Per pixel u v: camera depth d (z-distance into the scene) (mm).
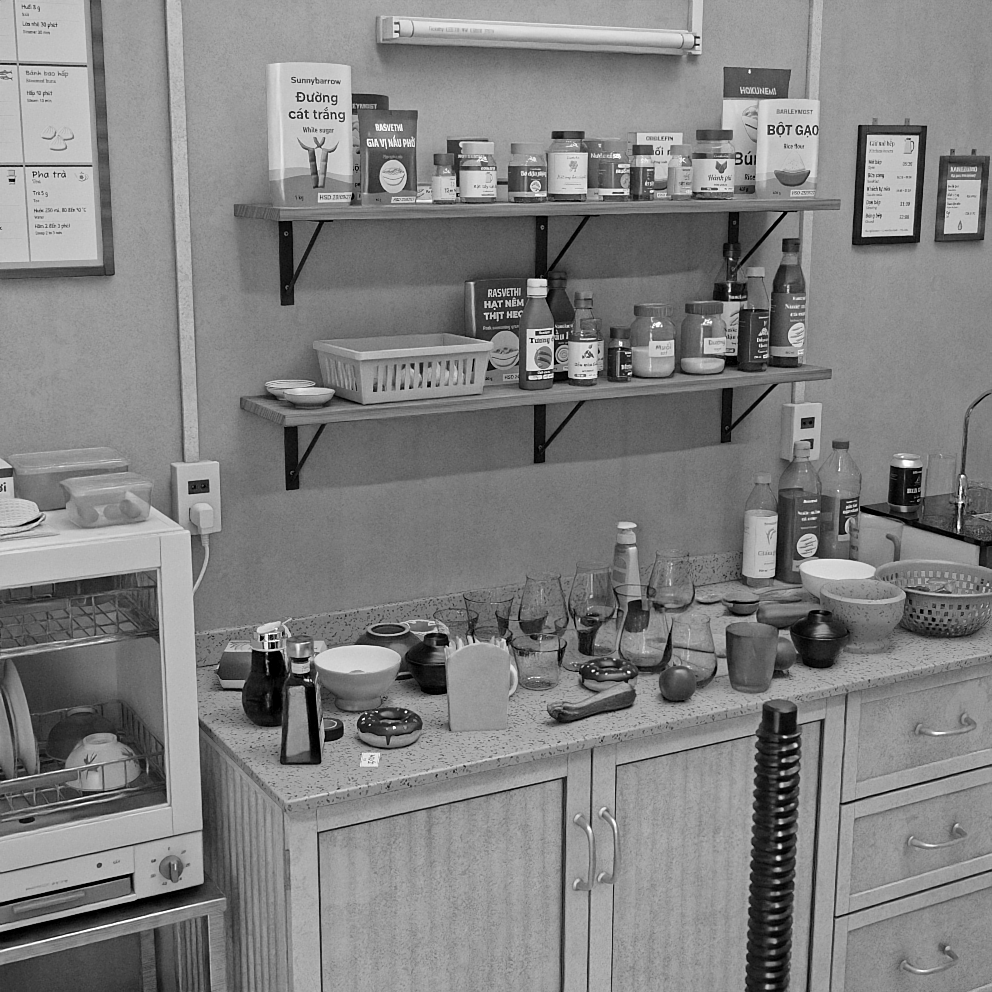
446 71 2658
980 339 3408
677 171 2730
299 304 2608
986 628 2853
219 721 2377
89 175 2391
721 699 2479
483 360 2589
